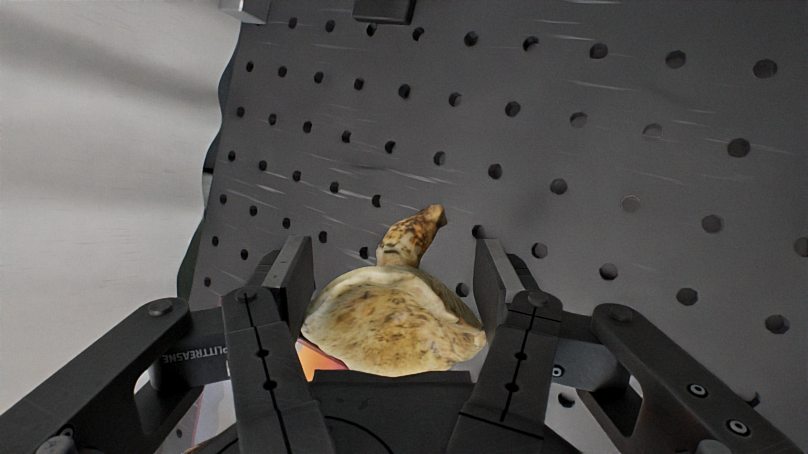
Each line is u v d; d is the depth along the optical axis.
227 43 0.490
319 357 0.438
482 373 0.078
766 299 0.273
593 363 0.105
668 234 0.299
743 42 0.278
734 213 0.281
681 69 0.294
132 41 0.419
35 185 0.376
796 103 0.265
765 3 0.272
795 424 0.266
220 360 0.106
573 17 0.327
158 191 0.477
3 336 0.395
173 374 0.103
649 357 0.091
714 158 0.286
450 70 0.375
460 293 0.379
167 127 0.465
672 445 0.082
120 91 0.410
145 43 0.428
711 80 0.286
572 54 0.328
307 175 0.449
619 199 0.313
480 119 0.362
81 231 0.424
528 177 0.344
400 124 0.398
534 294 0.111
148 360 0.090
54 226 0.401
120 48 0.413
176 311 0.102
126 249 0.475
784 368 0.269
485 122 0.360
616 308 0.106
